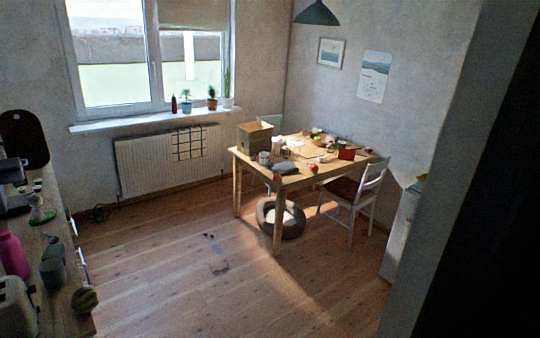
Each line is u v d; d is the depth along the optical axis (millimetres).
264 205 3256
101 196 3138
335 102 3381
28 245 1458
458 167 911
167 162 3318
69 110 2687
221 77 3556
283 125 4183
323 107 3536
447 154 928
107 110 2941
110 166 3076
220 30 3280
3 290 1004
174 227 3045
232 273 2573
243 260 2714
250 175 4090
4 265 1228
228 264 2659
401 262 1138
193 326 2127
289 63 3836
